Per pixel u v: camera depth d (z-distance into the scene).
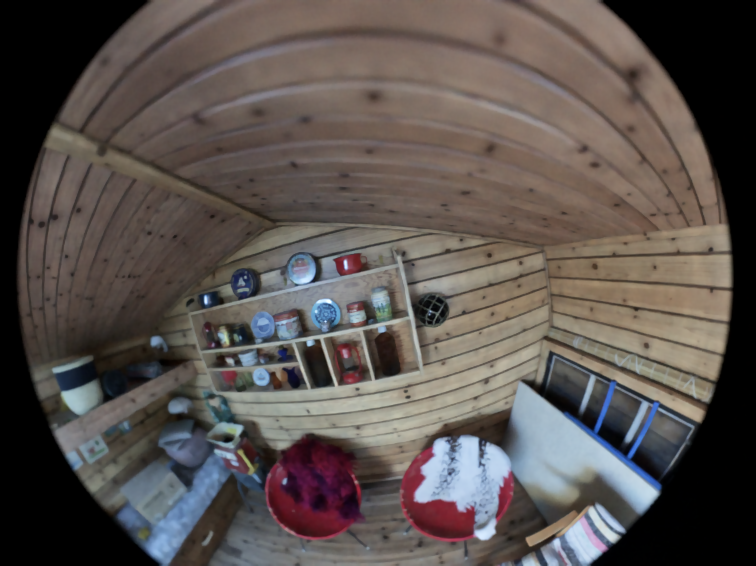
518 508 0.625
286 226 1.252
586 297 0.882
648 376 0.326
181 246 0.792
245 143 0.362
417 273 1.260
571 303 1.027
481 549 0.418
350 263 1.092
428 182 0.585
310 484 0.996
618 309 0.622
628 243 0.516
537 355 1.294
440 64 0.170
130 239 0.458
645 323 0.426
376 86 0.229
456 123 0.295
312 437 1.312
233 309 1.266
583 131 0.184
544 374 1.182
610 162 0.219
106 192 0.235
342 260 1.092
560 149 0.263
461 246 1.252
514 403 1.253
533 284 1.259
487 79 0.175
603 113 0.121
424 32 0.122
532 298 1.263
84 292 0.330
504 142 0.314
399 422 1.301
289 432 1.312
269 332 1.235
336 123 0.329
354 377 1.137
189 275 1.115
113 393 0.458
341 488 0.942
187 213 0.642
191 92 0.161
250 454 1.063
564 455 0.586
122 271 0.523
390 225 1.236
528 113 0.219
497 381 1.287
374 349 1.270
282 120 0.310
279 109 0.270
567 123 0.189
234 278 1.181
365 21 0.112
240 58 0.138
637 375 0.400
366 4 0.088
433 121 0.310
